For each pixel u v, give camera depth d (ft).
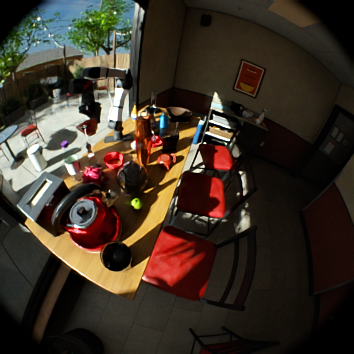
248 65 5.724
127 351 1.685
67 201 0.961
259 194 7.080
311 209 5.360
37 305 1.353
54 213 0.929
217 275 4.011
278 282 3.609
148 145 2.100
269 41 4.097
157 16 2.837
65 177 1.951
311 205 5.453
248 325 2.469
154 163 2.492
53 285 2.100
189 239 2.537
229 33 4.706
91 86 1.541
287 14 1.409
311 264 3.721
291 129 7.224
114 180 2.094
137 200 1.693
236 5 2.573
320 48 1.937
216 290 3.606
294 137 7.471
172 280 1.942
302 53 3.497
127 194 1.958
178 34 5.188
